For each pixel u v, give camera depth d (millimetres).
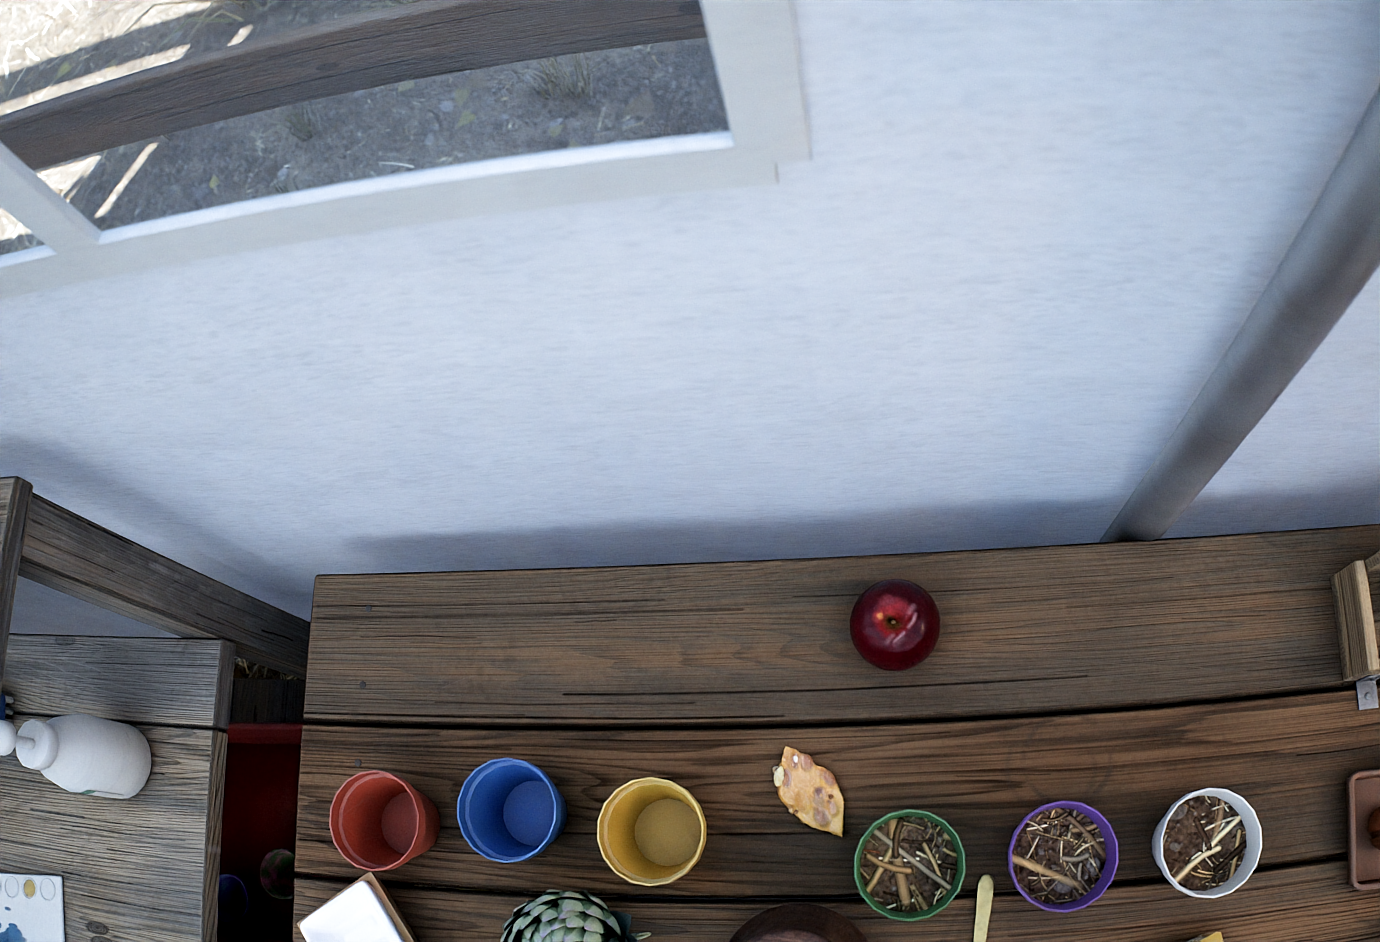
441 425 814
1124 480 915
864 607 877
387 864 877
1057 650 895
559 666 975
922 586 937
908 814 817
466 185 501
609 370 720
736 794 907
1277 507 977
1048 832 795
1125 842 829
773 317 641
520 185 502
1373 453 831
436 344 683
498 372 724
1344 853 782
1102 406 766
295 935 930
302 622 1255
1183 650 872
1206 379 707
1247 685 849
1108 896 816
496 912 907
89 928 988
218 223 524
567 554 1166
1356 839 778
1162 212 517
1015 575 924
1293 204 495
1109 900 814
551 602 997
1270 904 782
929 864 806
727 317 643
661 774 925
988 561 933
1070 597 908
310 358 695
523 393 758
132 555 933
